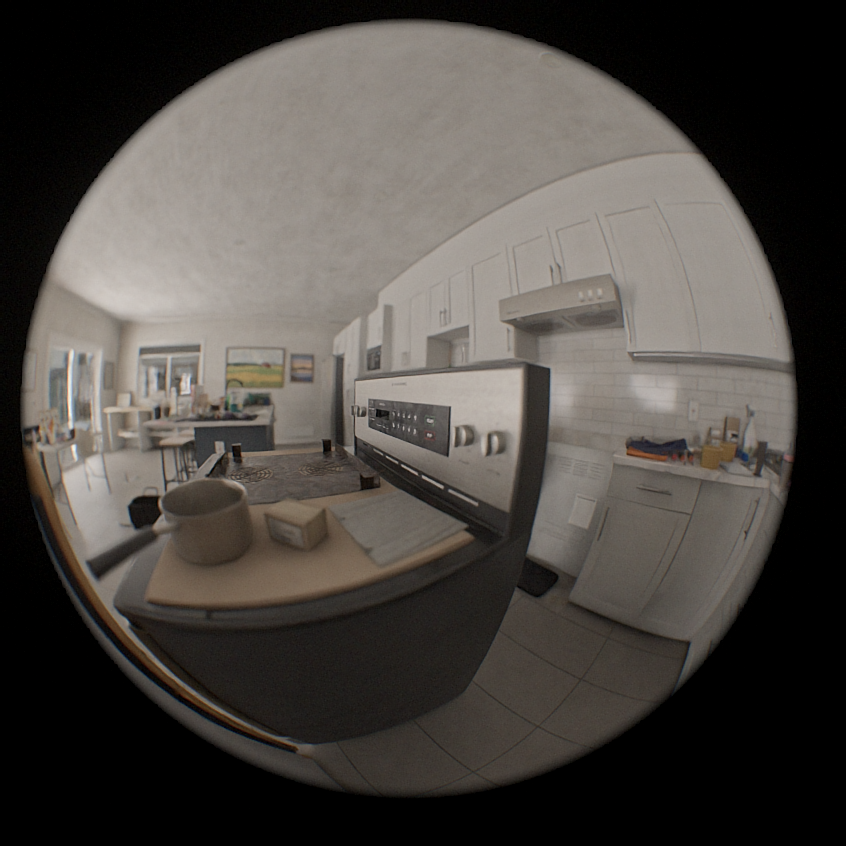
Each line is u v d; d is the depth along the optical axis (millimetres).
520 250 1352
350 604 195
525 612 859
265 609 158
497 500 351
